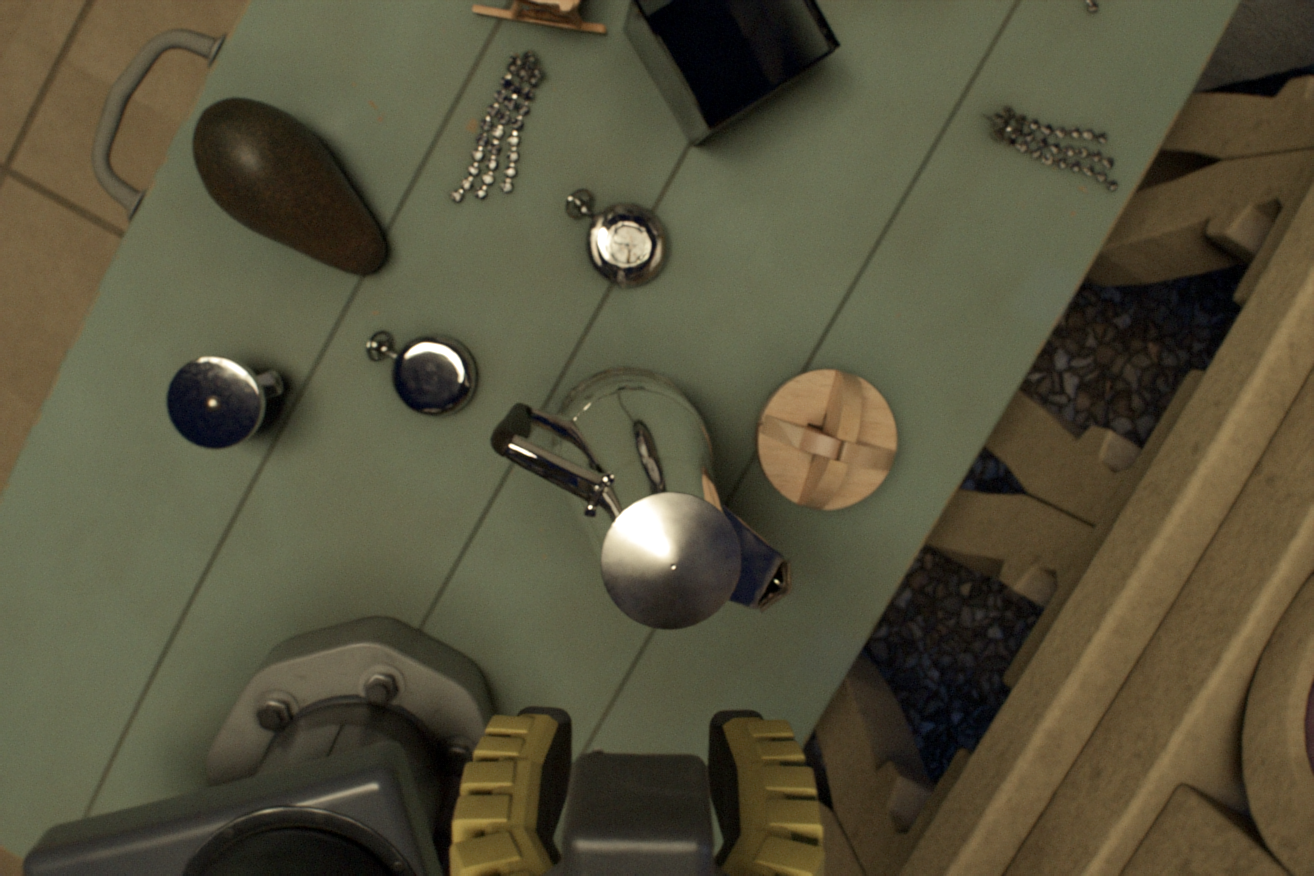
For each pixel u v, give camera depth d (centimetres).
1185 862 44.3
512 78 61.7
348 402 63.6
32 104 107.9
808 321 65.5
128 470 62.9
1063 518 68.8
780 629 68.3
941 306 66.1
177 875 47.8
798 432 59.1
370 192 61.9
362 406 63.7
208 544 64.1
